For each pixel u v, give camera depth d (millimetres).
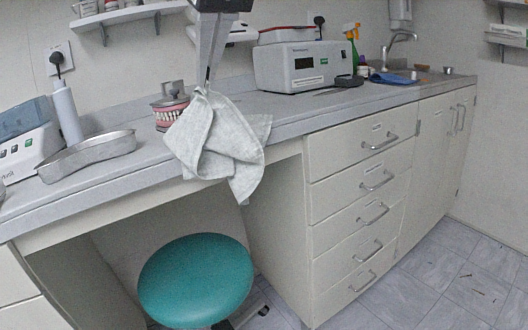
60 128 491
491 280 913
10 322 241
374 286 1066
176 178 392
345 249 720
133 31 609
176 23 669
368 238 781
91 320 420
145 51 650
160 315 513
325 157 539
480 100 1042
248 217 972
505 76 879
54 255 390
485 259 1038
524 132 874
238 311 1028
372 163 649
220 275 609
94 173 346
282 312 1008
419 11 1139
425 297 949
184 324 503
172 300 539
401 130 686
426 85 700
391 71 1156
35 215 259
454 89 870
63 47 501
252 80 854
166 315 511
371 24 1104
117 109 643
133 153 407
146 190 369
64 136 471
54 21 463
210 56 325
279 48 643
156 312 519
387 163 695
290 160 571
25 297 262
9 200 288
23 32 414
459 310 837
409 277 1070
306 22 911
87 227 328
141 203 370
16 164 341
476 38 936
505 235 1074
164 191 387
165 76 710
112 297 642
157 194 382
